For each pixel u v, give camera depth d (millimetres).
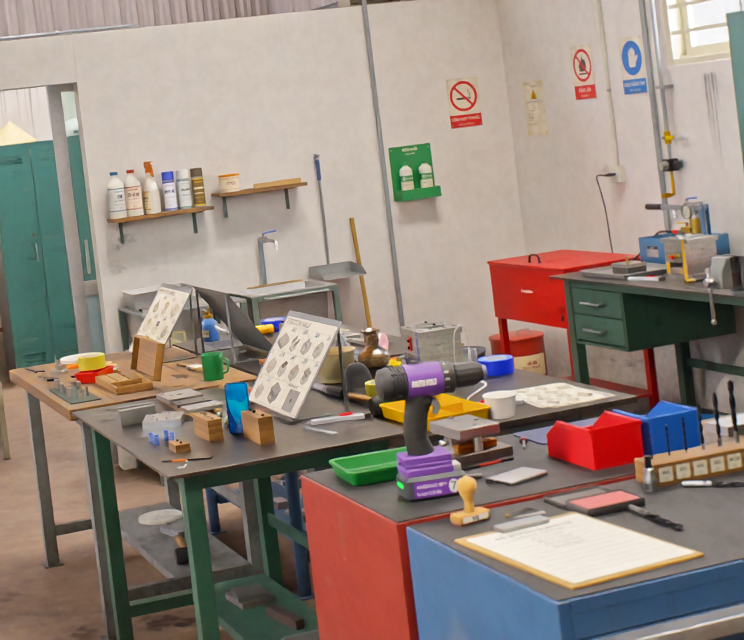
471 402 4332
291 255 8196
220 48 8108
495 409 4248
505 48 8540
